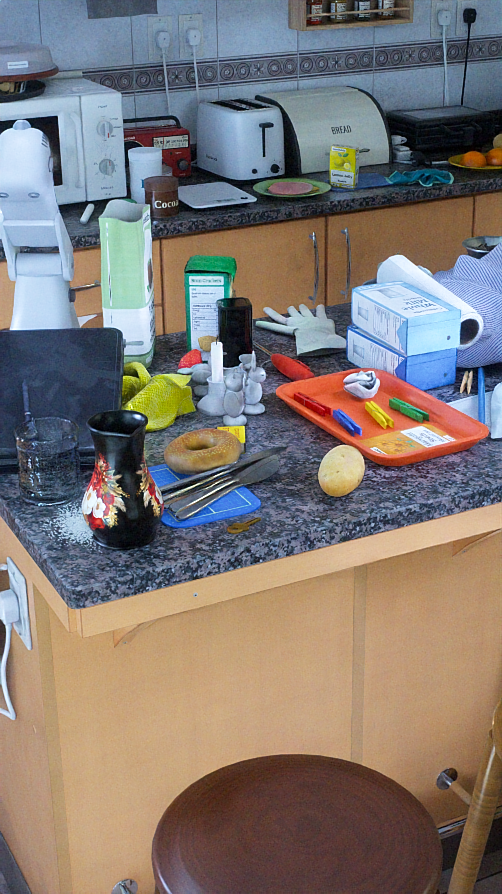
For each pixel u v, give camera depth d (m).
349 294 3.503
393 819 1.511
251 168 3.496
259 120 3.465
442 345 2.021
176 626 1.938
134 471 1.569
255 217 3.268
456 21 4.017
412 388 1.996
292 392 2.020
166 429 1.930
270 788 1.565
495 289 2.237
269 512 1.682
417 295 2.070
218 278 2.119
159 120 3.714
